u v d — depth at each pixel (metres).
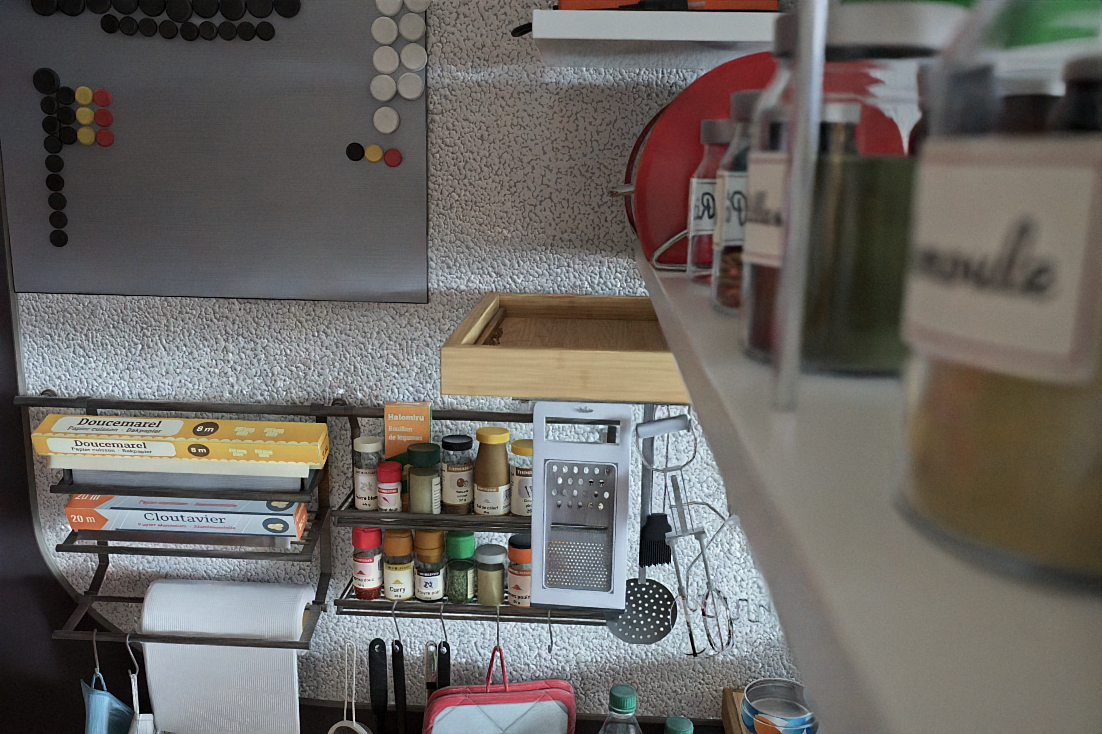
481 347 0.864
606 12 0.913
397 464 1.226
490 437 1.207
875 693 0.169
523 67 1.198
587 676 1.366
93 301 1.289
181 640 1.243
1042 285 0.206
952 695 0.171
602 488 1.101
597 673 1.364
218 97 1.216
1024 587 0.216
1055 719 0.164
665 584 1.330
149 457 1.234
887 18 0.400
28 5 1.205
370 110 1.209
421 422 1.237
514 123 1.212
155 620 1.266
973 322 0.221
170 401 1.279
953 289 0.226
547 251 1.244
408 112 1.208
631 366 0.858
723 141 0.713
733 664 1.350
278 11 1.183
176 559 1.361
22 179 1.251
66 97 1.219
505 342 1.052
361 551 1.288
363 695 1.390
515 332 1.115
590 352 0.857
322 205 1.237
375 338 1.280
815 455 0.313
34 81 1.216
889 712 0.166
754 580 1.322
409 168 1.222
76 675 1.399
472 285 1.258
